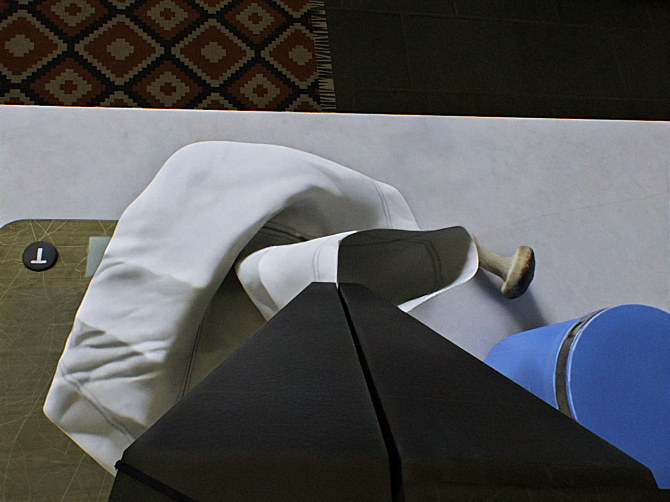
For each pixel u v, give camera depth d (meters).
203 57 1.380
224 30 1.419
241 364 0.053
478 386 0.051
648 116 1.628
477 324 0.323
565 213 0.362
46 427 0.245
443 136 0.362
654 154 0.394
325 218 0.279
